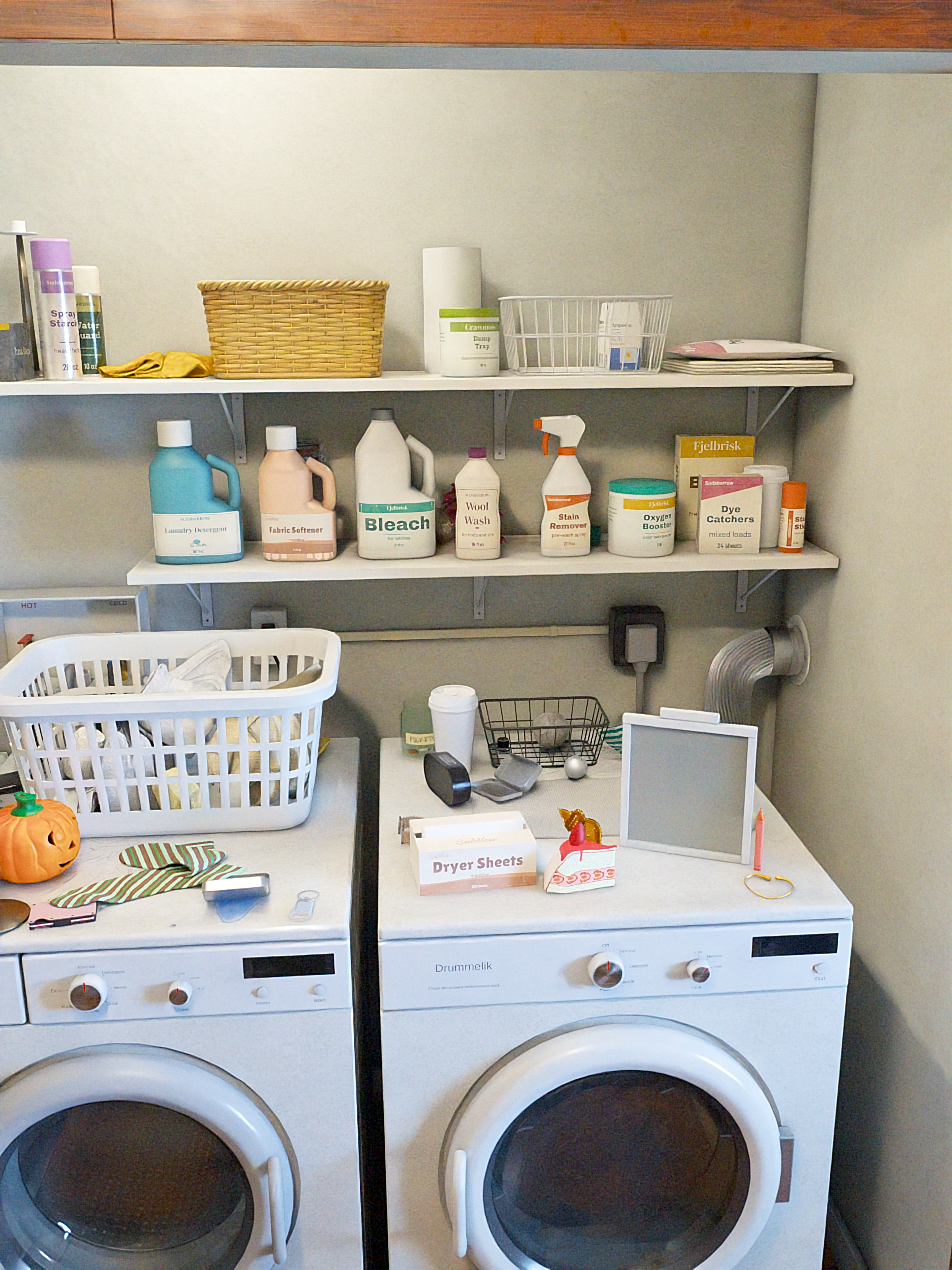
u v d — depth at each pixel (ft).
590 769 7.044
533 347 7.597
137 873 5.743
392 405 7.625
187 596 7.857
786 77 7.276
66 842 5.636
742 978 5.456
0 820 5.602
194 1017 5.338
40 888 5.625
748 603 8.190
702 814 5.845
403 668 8.116
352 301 6.565
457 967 5.319
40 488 7.588
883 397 6.454
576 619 8.121
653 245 7.485
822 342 7.334
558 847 6.019
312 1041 5.415
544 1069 5.352
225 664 6.921
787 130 7.361
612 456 7.832
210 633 6.944
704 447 7.547
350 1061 5.460
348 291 6.550
